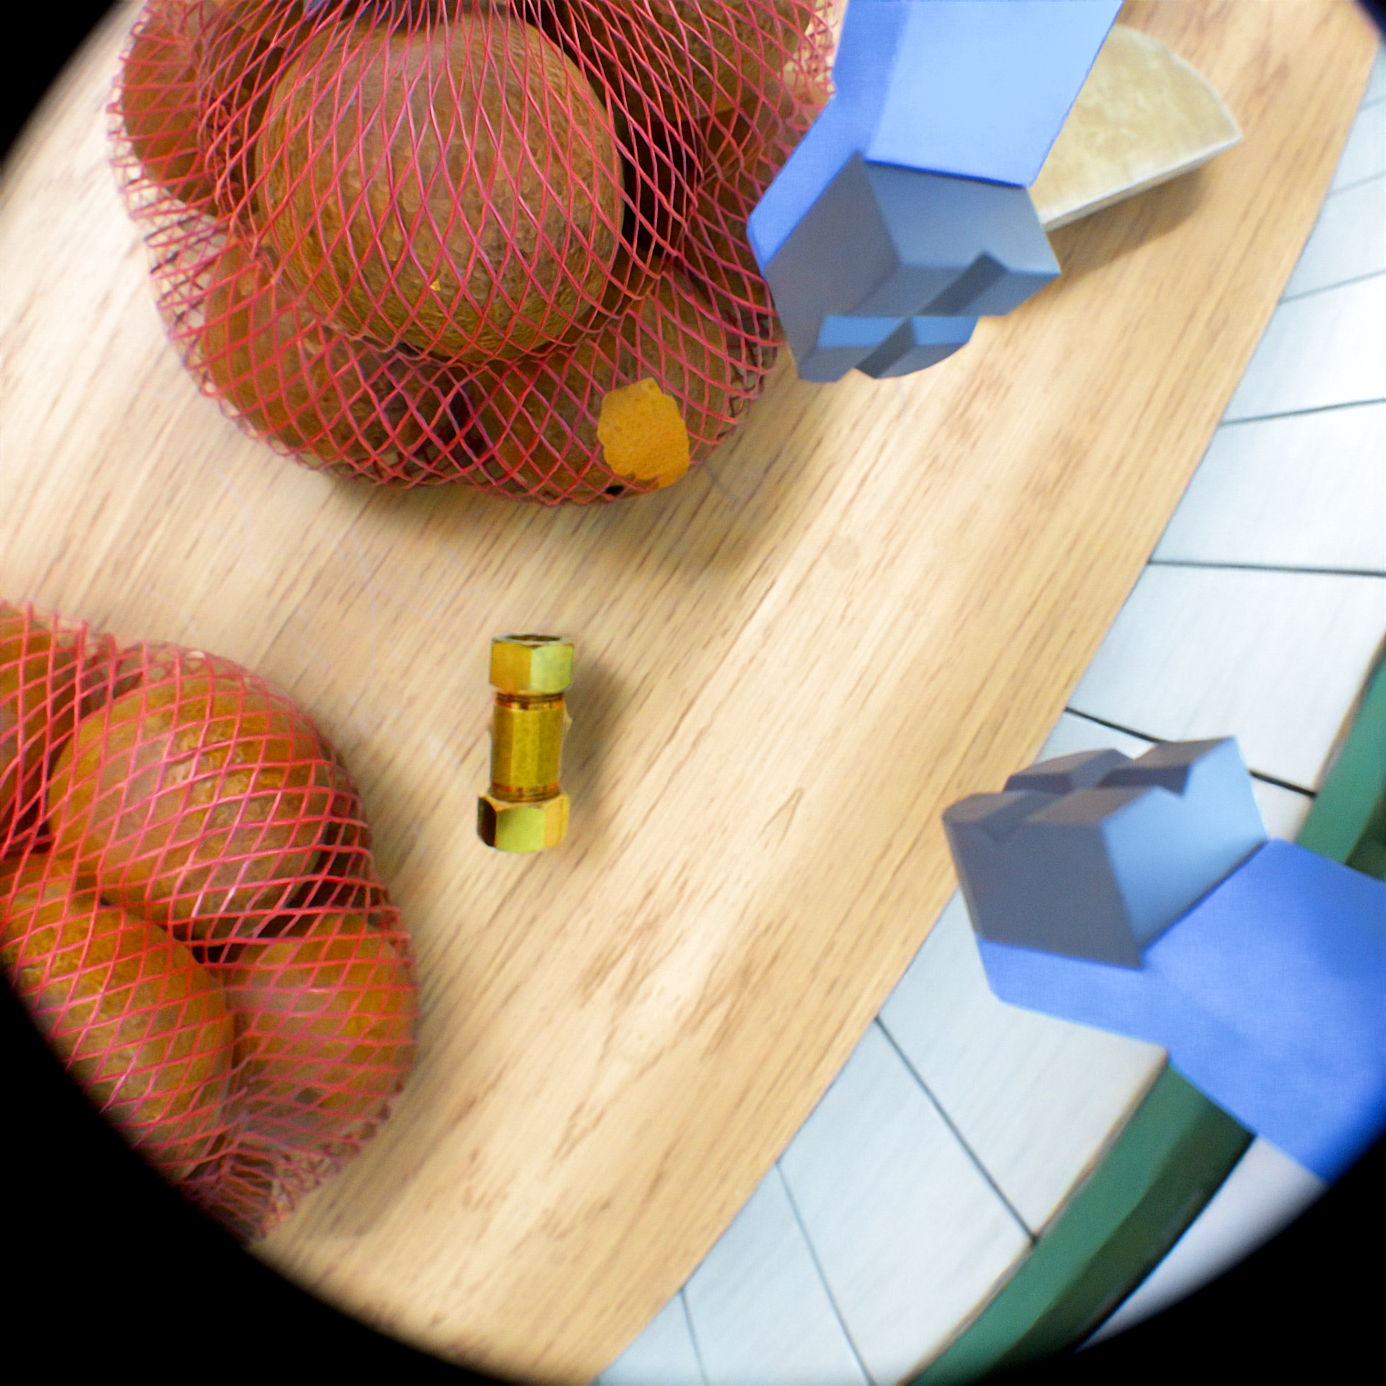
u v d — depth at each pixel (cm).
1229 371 32.0
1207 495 38.9
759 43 13.4
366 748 23.8
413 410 17.4
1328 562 29.8
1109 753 6.0
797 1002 28.0
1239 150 31.8
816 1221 31.6
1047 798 5.5
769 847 27.5
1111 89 26.5
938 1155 28.9
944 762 29.1
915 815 28.9
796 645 27.4
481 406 17.5
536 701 21.2
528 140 12.0
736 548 26.6
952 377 28.5
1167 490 31.3
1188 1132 20.5
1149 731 33.4
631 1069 26.5
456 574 24.3
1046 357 29.5
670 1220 27.2
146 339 21.5
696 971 27.0
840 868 28.2
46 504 20.9
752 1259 33.0
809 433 27.1
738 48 13.2
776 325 26.6
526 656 20.8
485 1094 25.2
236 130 14.4
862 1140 32.7
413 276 12.3
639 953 26.4
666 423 19.0
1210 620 33.9
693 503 26.2
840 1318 27.0
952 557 28.8
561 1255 26.1
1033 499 29.6
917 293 5.4
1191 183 31.1
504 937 25.2
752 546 26.8
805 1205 32.8
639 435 18.8
